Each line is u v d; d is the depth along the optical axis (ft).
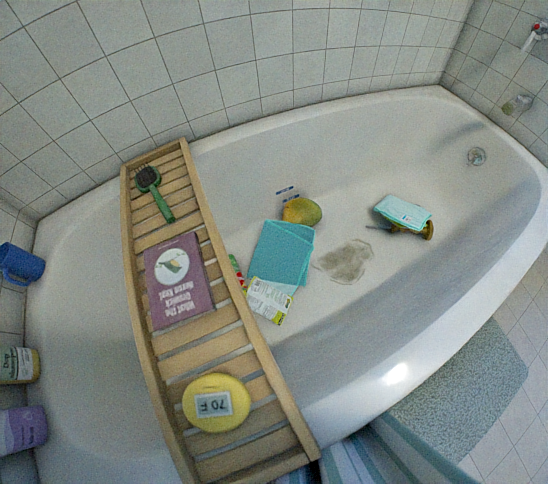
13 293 1.019
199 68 1.315
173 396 0.857
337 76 1.882
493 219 2.146
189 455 0.728
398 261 2.501
